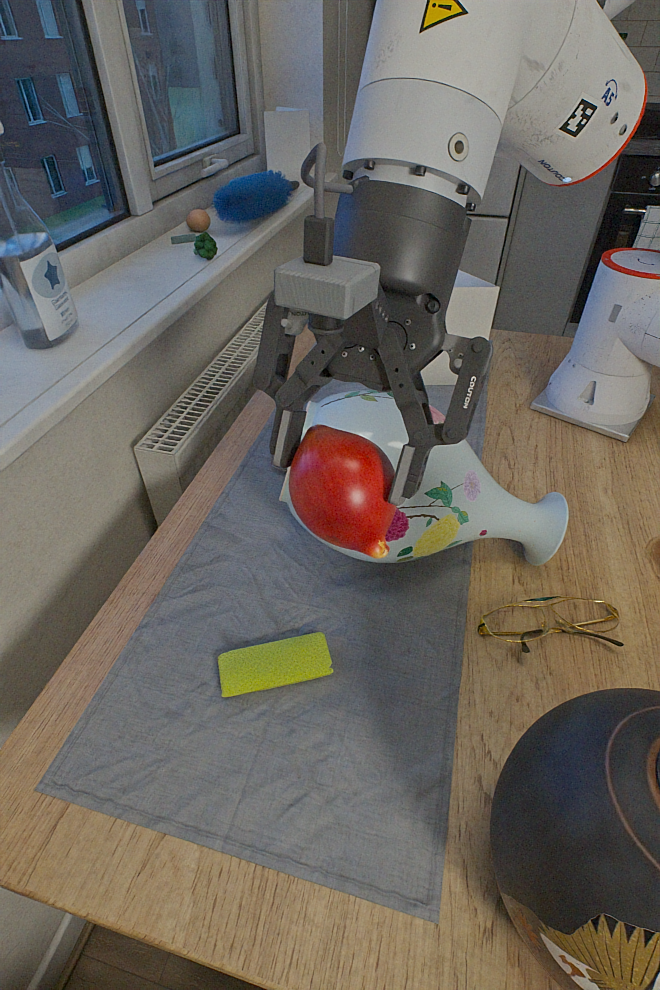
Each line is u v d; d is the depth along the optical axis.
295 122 1.365
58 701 0.481
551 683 0.494
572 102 0.298
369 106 0.258
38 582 0.690
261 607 0.557
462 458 0.511
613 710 0.304
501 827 0.321
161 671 0.503
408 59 0.243
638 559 0.607
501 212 1.966
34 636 0.701
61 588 0.737
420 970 0.344
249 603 0.561
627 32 2.018
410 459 0.306
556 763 0.295
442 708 0.475
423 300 0.287
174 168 1.132
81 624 0.796
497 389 0.889
